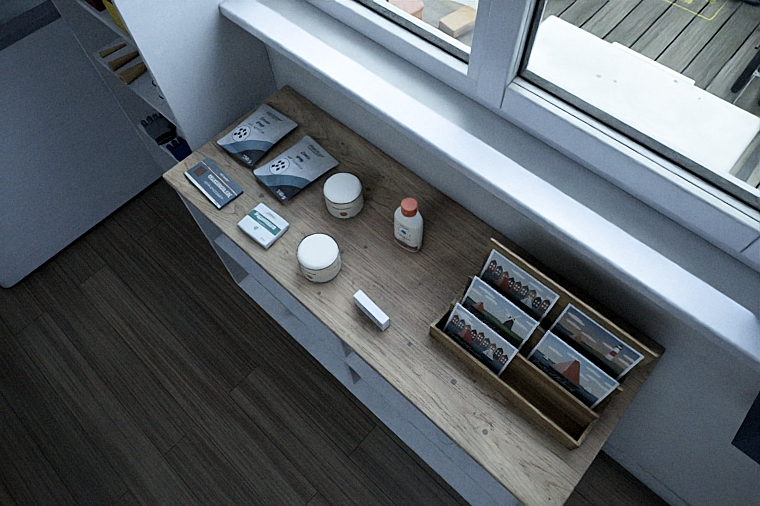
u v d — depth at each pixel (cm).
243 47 134.0
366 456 166.1
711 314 78.9
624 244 85.4
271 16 117.4
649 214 88.3
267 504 159.7
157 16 110.7
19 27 145.2
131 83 149.5
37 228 188.7
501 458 95.5
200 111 136.0
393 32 106.0
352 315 110.5
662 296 80.8
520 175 93.1
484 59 89.7
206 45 124.9
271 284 153.5
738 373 95.0
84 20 148.9
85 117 177.0
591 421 92.3
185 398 176.8
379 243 119.2
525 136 97.6
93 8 122.8
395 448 167.1
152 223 213.2
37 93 159.8
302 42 112.7
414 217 106.5
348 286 113.9
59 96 165.7
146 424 172.7
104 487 163.2
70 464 166.9
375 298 112.3
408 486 161.3
